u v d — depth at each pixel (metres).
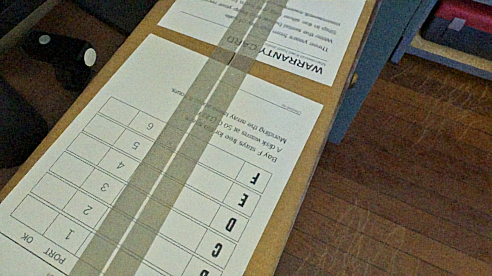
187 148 0.321
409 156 1.282
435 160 1.275
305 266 1.095
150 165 0.313
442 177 1.242
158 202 0.296
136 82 0.358
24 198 0.298
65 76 0.417
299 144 0.324
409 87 1.436
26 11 0.357
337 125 1.198
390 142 1.310
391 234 1.144
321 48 0.382
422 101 1.402
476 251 1.119
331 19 0.404
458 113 1.375
